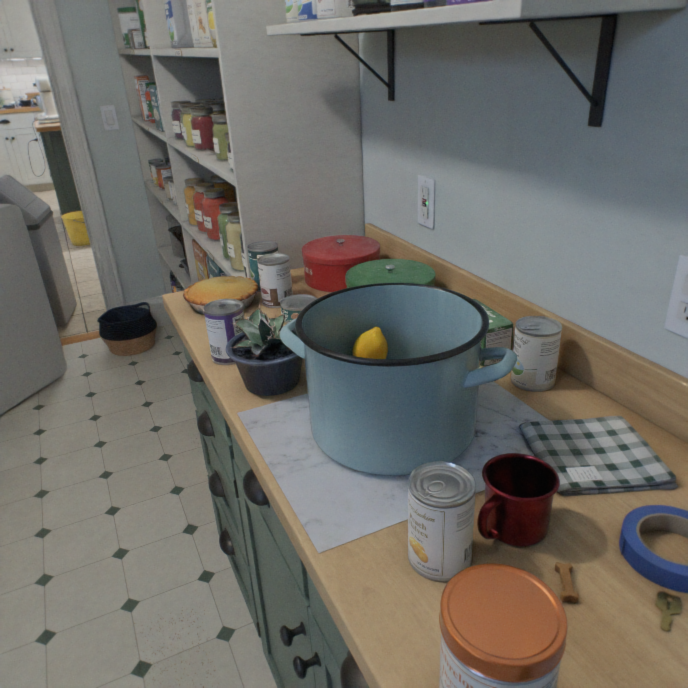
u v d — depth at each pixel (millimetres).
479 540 754
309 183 1640
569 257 1059
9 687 1614
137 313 3442
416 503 669
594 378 1045
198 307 1409
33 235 3411
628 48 866
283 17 1451
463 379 827
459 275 1344
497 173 1180
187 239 2506
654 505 759
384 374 783
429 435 833
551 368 1038
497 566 544
